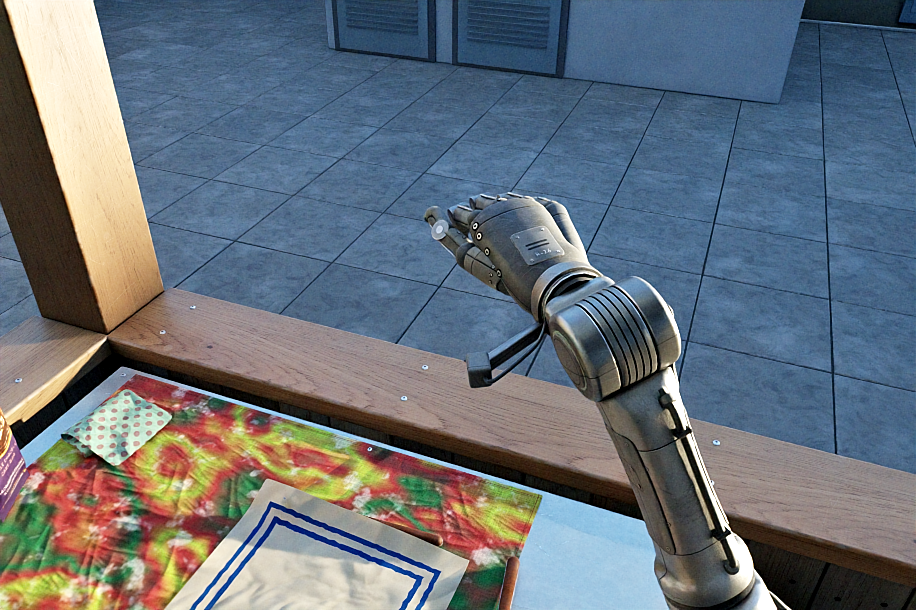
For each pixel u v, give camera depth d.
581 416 1.039
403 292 3.111
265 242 3.446
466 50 5.591
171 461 0.989
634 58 5.210
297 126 4.645
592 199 3.835
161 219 3.624
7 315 2.953
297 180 4.000
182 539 0.886
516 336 0.599
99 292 1.157
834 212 3.734
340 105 4.959
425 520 0.912
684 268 3.285
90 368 1.162
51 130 1.014
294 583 0.837
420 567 0.854
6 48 0.951
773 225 3.617
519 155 4.298
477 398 1.068
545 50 5.374
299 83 5.327
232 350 1.156
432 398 1.067
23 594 0.824
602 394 0.533
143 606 0.813
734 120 4.786
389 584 0.836
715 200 3.837
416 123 4.699
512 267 0.639
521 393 1.078
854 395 2.594
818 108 4.976
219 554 0.868
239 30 6.501
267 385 1.096
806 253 3.400
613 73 5.316
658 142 4.473
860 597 0.915
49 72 0.992
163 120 4.712
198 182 3.973
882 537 0.873
